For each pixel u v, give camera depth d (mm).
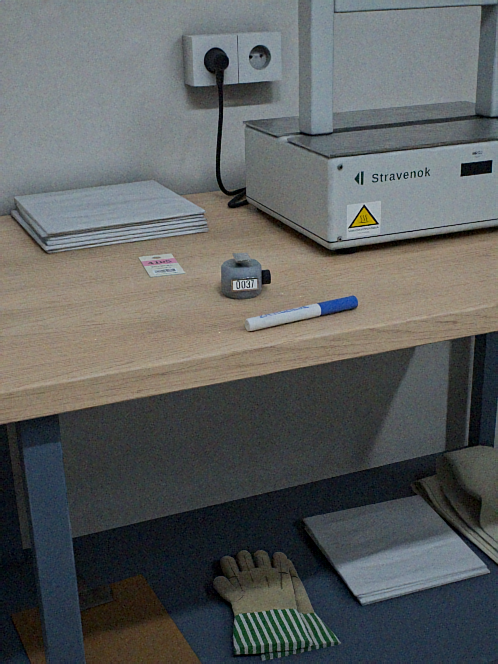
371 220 1245
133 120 1553
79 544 1702
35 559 1006
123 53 1512
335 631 1465
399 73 1704
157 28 1518
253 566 1586
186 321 1049
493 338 1882
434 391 1978
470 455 1805
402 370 1928
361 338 1022
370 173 1222
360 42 1656
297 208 1310
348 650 1424
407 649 1423
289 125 1401
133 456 1763
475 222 1308
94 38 1487
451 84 1750
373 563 1589
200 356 958
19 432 948
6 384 905
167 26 1523
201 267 1231
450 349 1956
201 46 1504
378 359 1897
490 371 1908
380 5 1287
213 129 1609
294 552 1662
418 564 1583
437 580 1559
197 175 1626
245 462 1861
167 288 1156
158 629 1476
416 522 1700
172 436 1780
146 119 1561
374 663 1397
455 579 1565
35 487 970
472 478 1782
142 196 1466
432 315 1048
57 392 912
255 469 1875
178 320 1053
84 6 1466
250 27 1574
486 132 1304
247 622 1452
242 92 1606
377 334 1028
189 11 1528
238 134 1629
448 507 1766
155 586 1582
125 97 1536
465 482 1763
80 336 1016
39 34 1455
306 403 1868
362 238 1249
